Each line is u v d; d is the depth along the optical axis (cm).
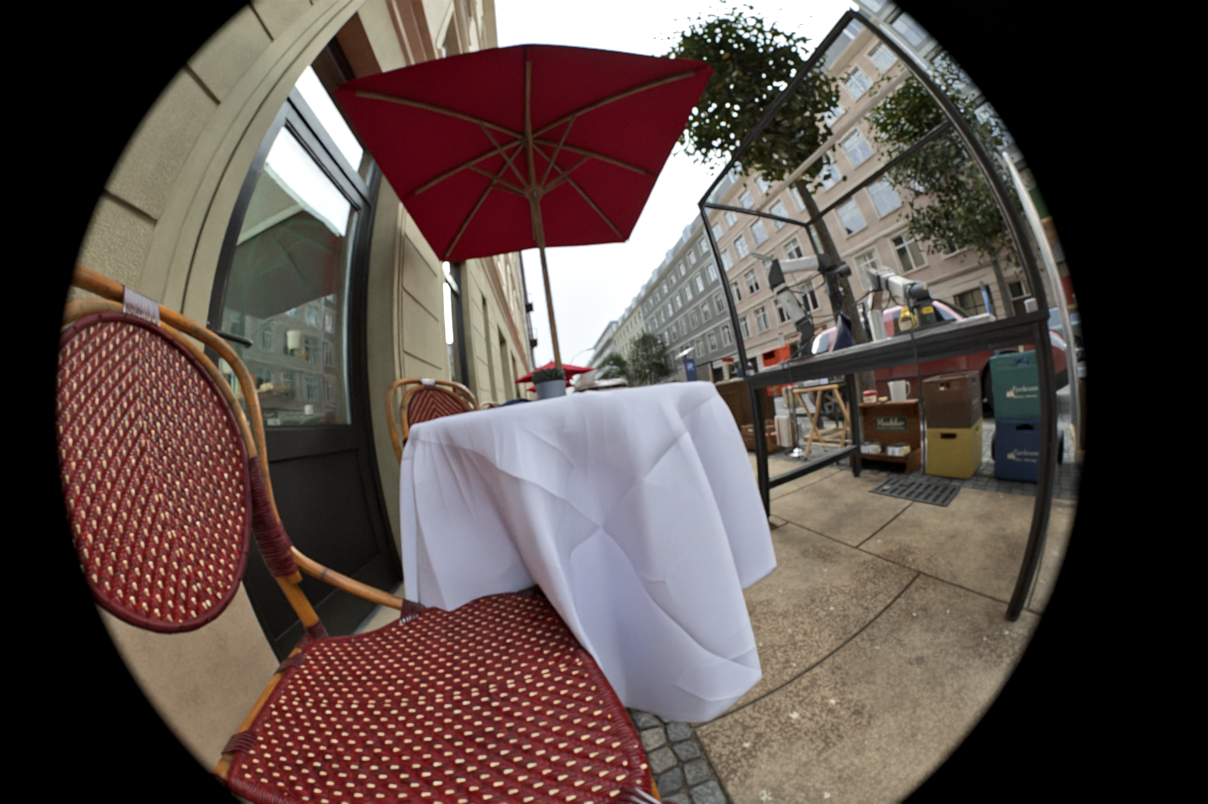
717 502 38.4
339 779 6.8
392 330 126.1
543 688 20.4
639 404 31.4
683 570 27.3
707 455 38.1
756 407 127.6
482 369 347.1
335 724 12.2
